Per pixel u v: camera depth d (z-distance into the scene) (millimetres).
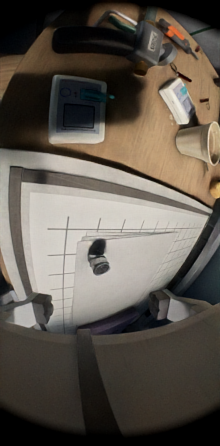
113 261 251
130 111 148
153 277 431
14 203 119
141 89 131
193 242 501
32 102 87
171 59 71
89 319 360
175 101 142
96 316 371
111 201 188
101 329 382
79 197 161
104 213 192
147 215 243
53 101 83
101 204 182
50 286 207
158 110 164
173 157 233
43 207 142
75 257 204
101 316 392
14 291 171
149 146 194
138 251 279
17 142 105
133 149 184
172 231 330
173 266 499
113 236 219
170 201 257
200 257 509
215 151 188
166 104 162
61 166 132
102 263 182
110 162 177
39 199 136
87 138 123
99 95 99
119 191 183
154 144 196
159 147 204
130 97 134
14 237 135
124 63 94
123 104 137
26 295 184
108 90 117
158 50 60
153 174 228
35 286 189
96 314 360
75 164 138
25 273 165
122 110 142
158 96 148
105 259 195
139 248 275
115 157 177
